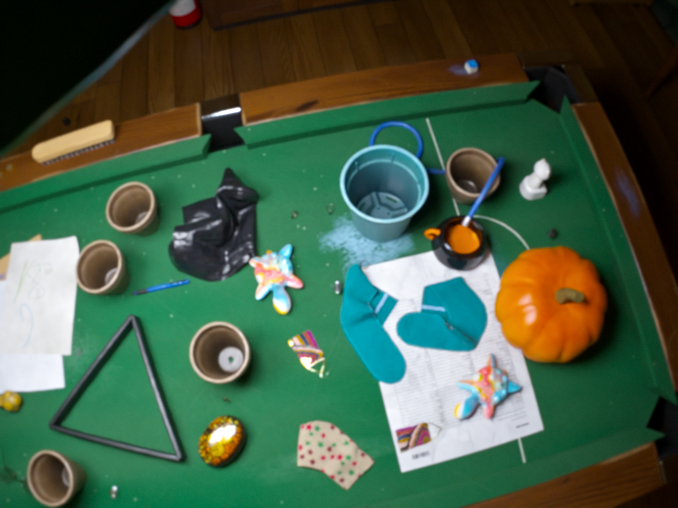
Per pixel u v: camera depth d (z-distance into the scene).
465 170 1.088
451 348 0.992
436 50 2.230
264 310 1.029
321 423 0.939
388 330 1.009
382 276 1.047
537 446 0.922
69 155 1.124
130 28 0.152
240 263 1.044
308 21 2.308
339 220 1.093
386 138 1.161
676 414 0.941
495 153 1.144
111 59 0.151
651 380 0.930
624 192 1.063
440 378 0.974
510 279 0.919
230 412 0.960
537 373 0.972
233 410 0.961
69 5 0.137
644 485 0.844
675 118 2.108
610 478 0.855
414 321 1.012
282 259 1.028
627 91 2.158
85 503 0.890
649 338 0.948
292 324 1.018
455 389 0.966
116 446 0.903
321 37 2.267
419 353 0.992
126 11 0.149
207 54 2.253
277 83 2.176
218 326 0.928
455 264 1.013
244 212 1.099
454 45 2.241
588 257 1.054
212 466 0.923
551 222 1.083
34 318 1.021
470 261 1.005
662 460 0.859
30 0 0.129
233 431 0.911
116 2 0.147
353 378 0.980
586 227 1.078
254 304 1.034
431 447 0.929
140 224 0.991
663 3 2.262
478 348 0.993
